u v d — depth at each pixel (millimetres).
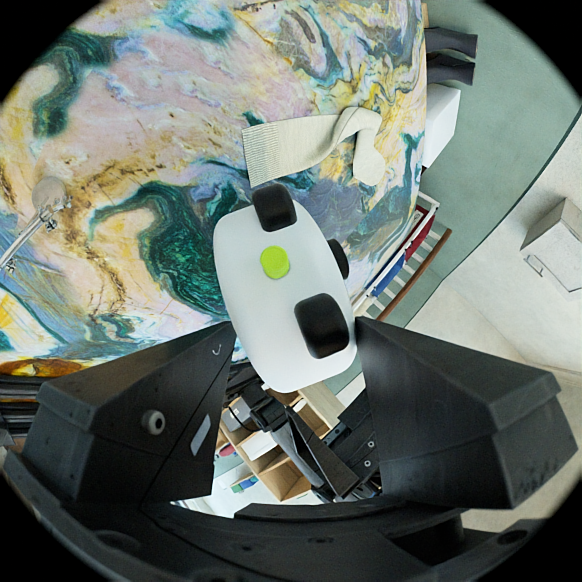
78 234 100
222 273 94
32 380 102
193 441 53
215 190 164
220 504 2654
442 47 231
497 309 1362
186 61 73
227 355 98
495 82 255
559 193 325
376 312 2312
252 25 71
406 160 347
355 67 139
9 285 65
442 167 824
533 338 1033
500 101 298
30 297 85
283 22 77
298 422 141
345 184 280
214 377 80
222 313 294
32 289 84
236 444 1268
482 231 930
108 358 185
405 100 215
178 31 53
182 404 53
